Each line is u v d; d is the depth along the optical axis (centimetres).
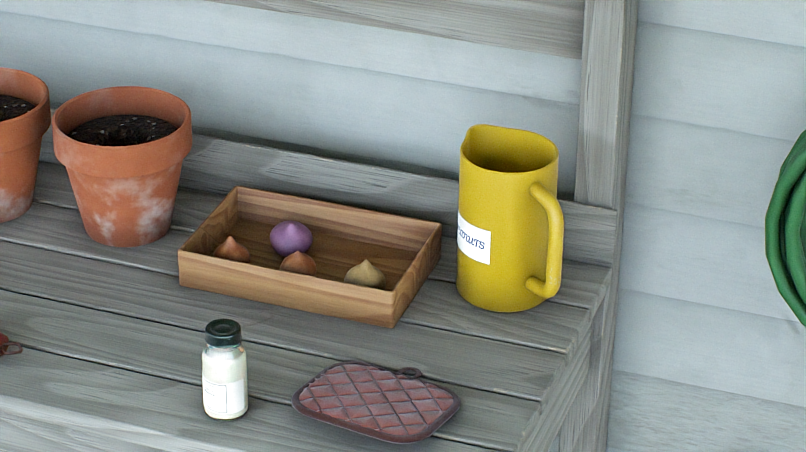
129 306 226.8
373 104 247.4
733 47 228.6
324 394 209.2
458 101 243.5
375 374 213.9
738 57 228.9
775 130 230.8
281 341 221.2
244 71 251.5
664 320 248.0
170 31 251.6
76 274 232.4
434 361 218.3
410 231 235.8
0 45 261.7
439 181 237.9
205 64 252.9
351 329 223.4
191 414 209.4
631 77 230.5
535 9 229.2
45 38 259.1
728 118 232.1
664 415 254.1
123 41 255.5
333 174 242.3
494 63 239.0
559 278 220.3
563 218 217.4
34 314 225.1
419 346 220.7
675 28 230.0
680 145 236.4
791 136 230.4
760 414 249.7
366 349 220.1
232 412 207.7
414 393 210.7
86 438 215.7
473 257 224.5
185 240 239.2
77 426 210.1
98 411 209.6
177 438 206.2
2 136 233.8
